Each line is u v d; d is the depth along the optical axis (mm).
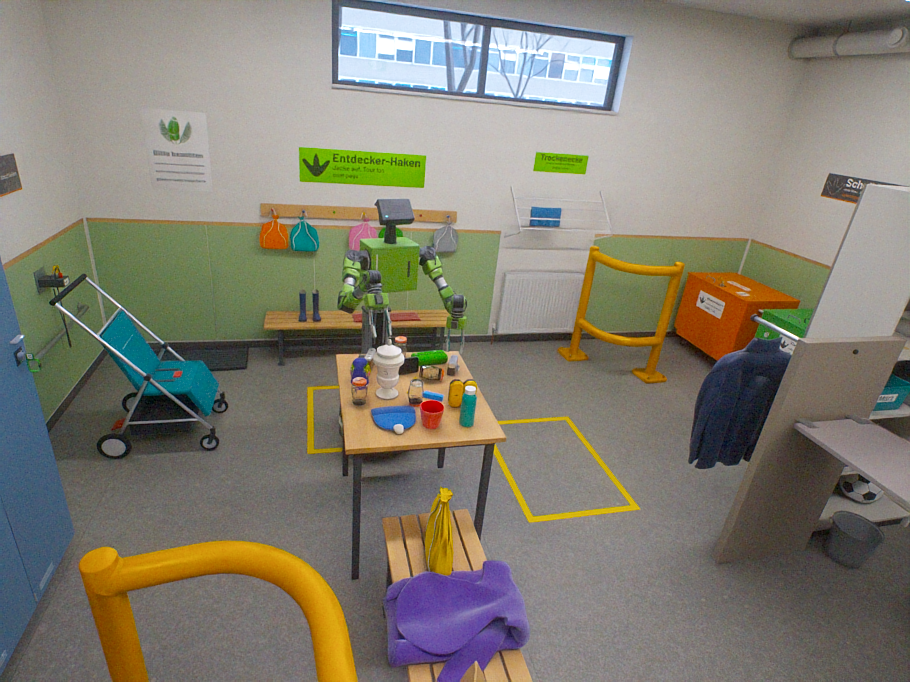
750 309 4573
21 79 3078
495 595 1915
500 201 4581
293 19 3667
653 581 2661
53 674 2007
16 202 3000
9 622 1950
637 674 2210
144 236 4016
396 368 2464
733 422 2783
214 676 2052
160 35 3527
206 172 3935
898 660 2377
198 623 2245
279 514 2851
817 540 3033
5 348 1959
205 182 3962
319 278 4478
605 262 4408
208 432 3451
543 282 4911
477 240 4676
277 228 4172
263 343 4603
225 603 2341
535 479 3308
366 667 2137
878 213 2480
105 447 3084
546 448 3620
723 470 3568
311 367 4367
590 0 4074
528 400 4188
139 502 2841
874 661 2362
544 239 4834
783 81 4743
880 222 2472
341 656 1116
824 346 2301
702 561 2811
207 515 2800
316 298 4358
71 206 3689
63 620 2204
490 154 4389
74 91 3543
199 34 3576
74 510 2751
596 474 3408
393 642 1785
